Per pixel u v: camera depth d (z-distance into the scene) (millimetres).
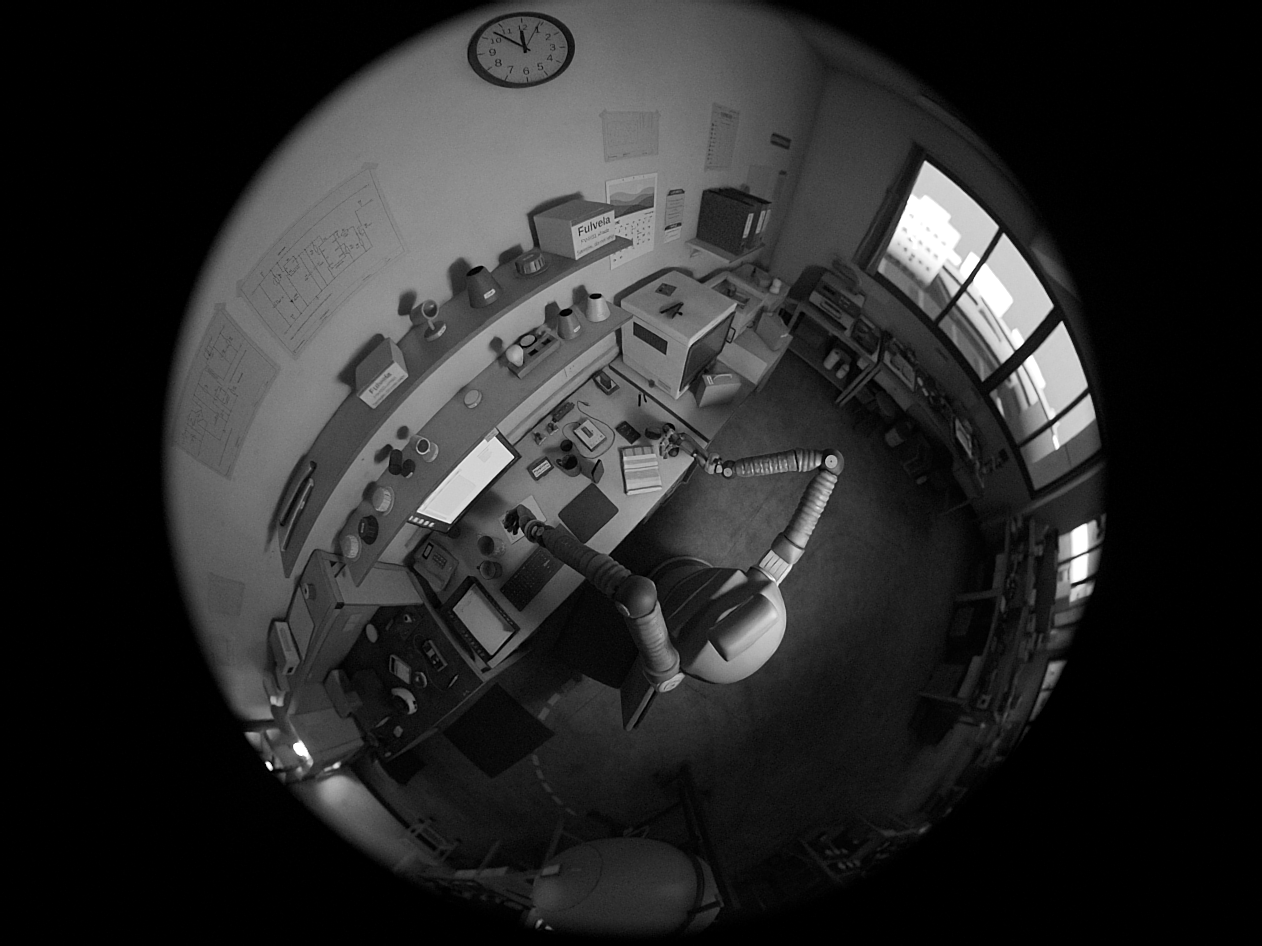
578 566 726
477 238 541
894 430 2047
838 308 1771
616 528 1219
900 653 1390
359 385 418
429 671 883
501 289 603
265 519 297
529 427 1399
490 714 1343
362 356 481
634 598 599
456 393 879
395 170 205
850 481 2082
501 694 1430
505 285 621
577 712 1419
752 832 713
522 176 469
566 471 1240
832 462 814
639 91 347
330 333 352
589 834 809
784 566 870
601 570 671
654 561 1866
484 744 1206
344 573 637
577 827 851
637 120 470
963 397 1447
